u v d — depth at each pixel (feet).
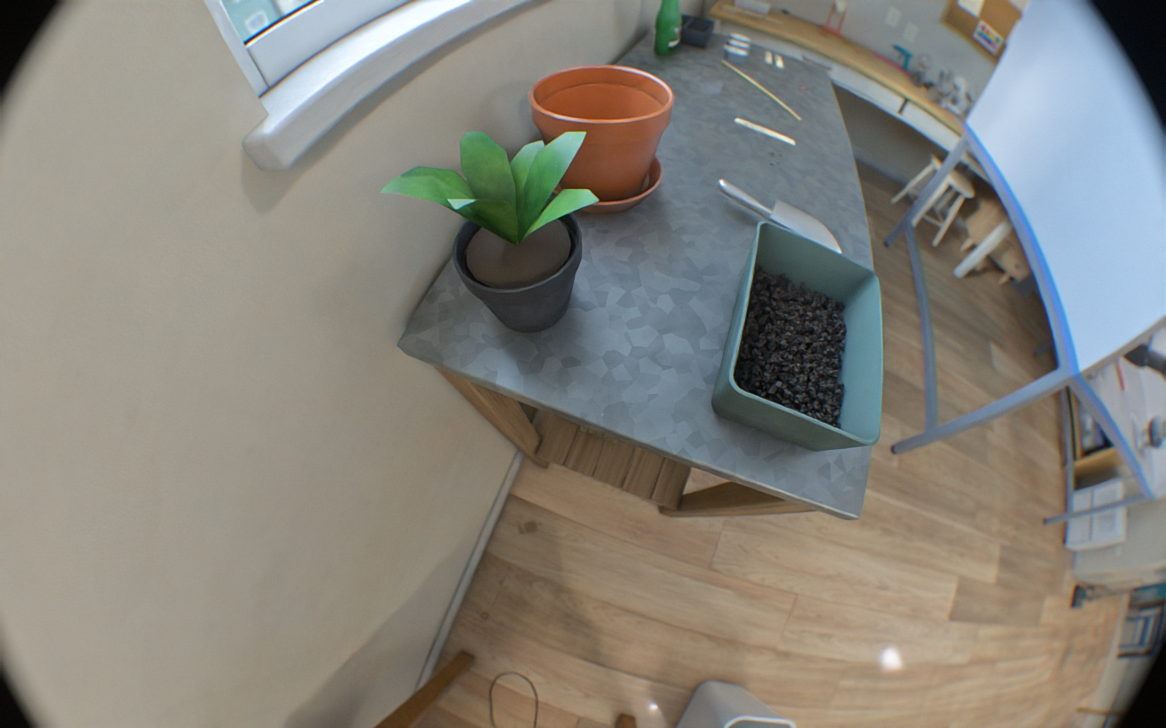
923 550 2.836
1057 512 2.394
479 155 0.708
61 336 0.174
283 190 0.585
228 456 0.647
